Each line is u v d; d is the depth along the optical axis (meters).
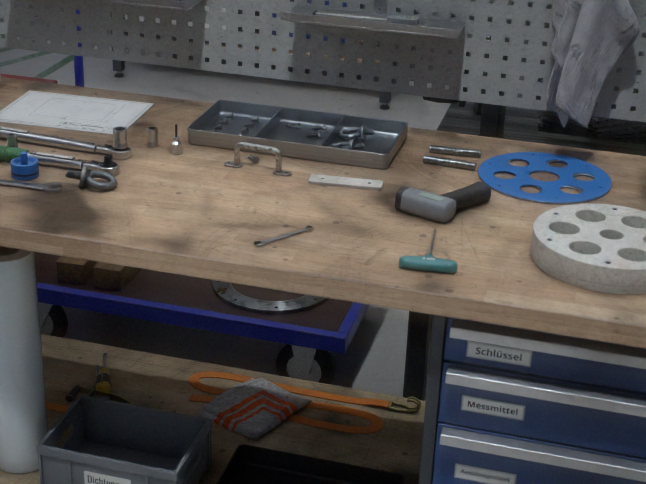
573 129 2.745
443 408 2.026
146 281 3.258
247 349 3.391
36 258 3.361
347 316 3.116
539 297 1.883
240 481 2.488
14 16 2.696
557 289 1.910
